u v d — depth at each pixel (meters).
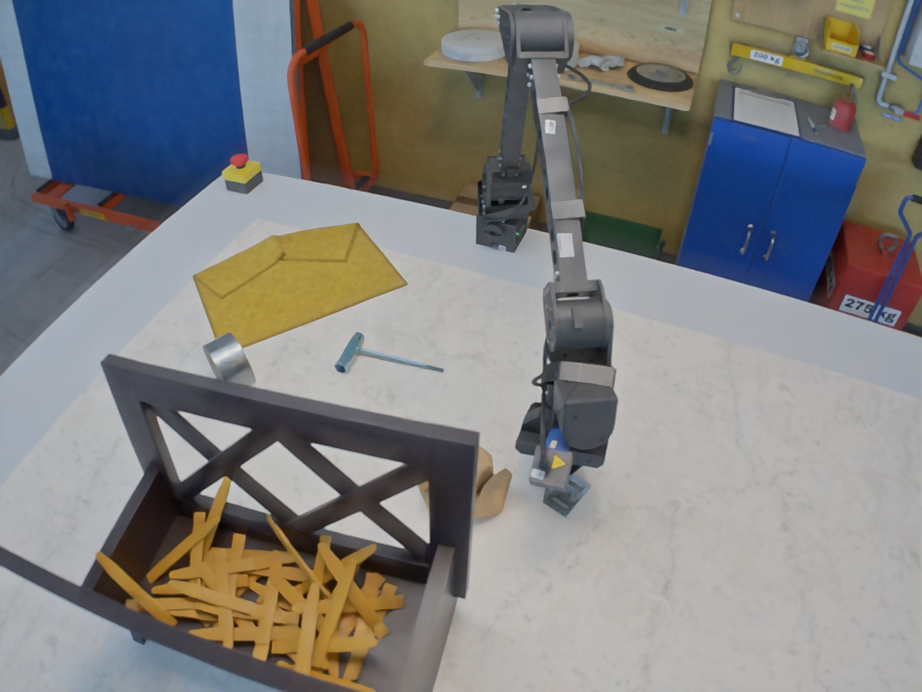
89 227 2.995
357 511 0.650
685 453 0.908
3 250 2.895
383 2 2.304
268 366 1.037
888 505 0.825
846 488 0.852
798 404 0.970
